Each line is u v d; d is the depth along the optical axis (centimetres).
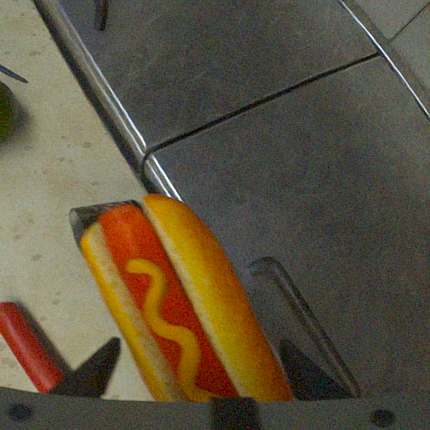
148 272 13.7
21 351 30.0
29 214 36.2
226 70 43.8
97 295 36.0
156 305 13.9
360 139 47.3
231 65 44.3
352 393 31.9
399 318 40.9
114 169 40.4
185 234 14.6
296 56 48.3
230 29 46.1
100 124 41.5
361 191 44.6
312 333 32.6
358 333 38.6
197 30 44.4
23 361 29.9
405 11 51.9
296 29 50.0
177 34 43.2
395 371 38.7
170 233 14.3
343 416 9.0
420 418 8.5
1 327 30.4
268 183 40.8
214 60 43.7
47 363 30.4
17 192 36.5
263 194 40.2
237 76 44.0
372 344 38.8
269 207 39.9
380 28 57.3
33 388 31.6
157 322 14.0
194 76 42.1
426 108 53.8
